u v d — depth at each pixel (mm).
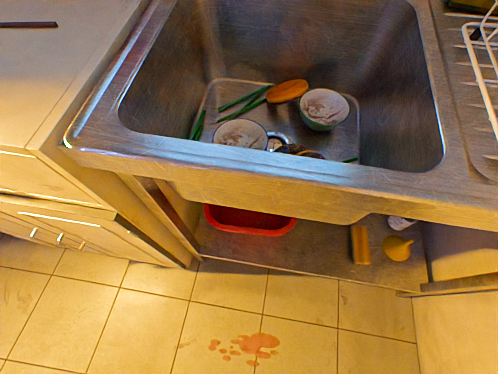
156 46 401
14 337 935
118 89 341
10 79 346
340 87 639
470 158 304
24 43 381
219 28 562
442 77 359
